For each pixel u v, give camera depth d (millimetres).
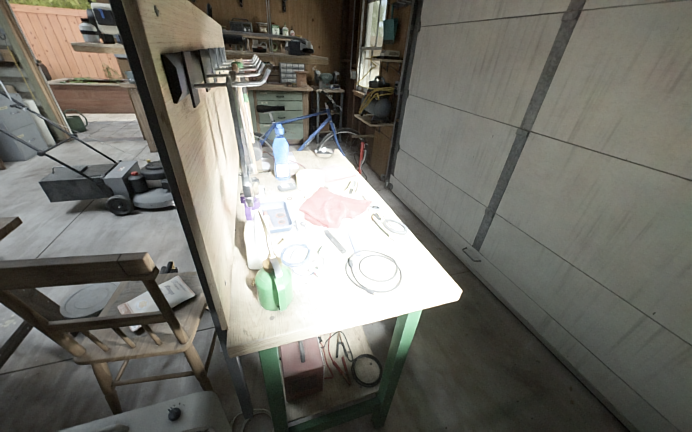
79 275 663
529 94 1426
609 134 1122
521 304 1616
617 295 1160
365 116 3130
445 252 2188
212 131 559
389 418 1168
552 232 1392
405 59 2450
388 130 3093
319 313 571
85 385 1208
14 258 1851
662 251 1010
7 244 1967
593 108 1165
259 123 4084
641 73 1010
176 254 1981
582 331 1307
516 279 1630
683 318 977
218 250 473
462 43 1828
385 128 3159
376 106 2769
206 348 1387
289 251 739
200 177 400
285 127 4108
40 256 1882
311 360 939
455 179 2044
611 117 1110
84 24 1716
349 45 4211
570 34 1214
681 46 910
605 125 1131
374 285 650
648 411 1101
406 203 2787
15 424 1075
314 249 753
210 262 400
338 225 840
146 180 2449
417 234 2386
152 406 709
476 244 1909
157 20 285
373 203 1004
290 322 549
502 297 1743
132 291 1131
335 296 613
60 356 1310
